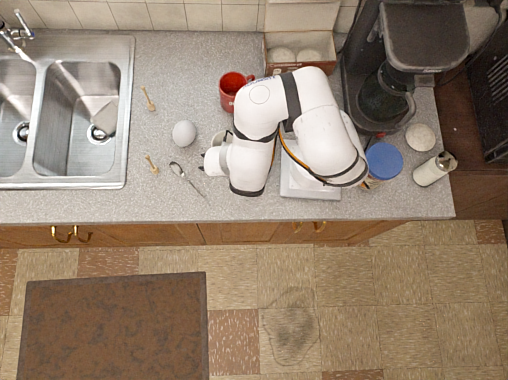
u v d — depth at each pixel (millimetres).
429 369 1754
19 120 1203
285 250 1874
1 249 1812
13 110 1211
